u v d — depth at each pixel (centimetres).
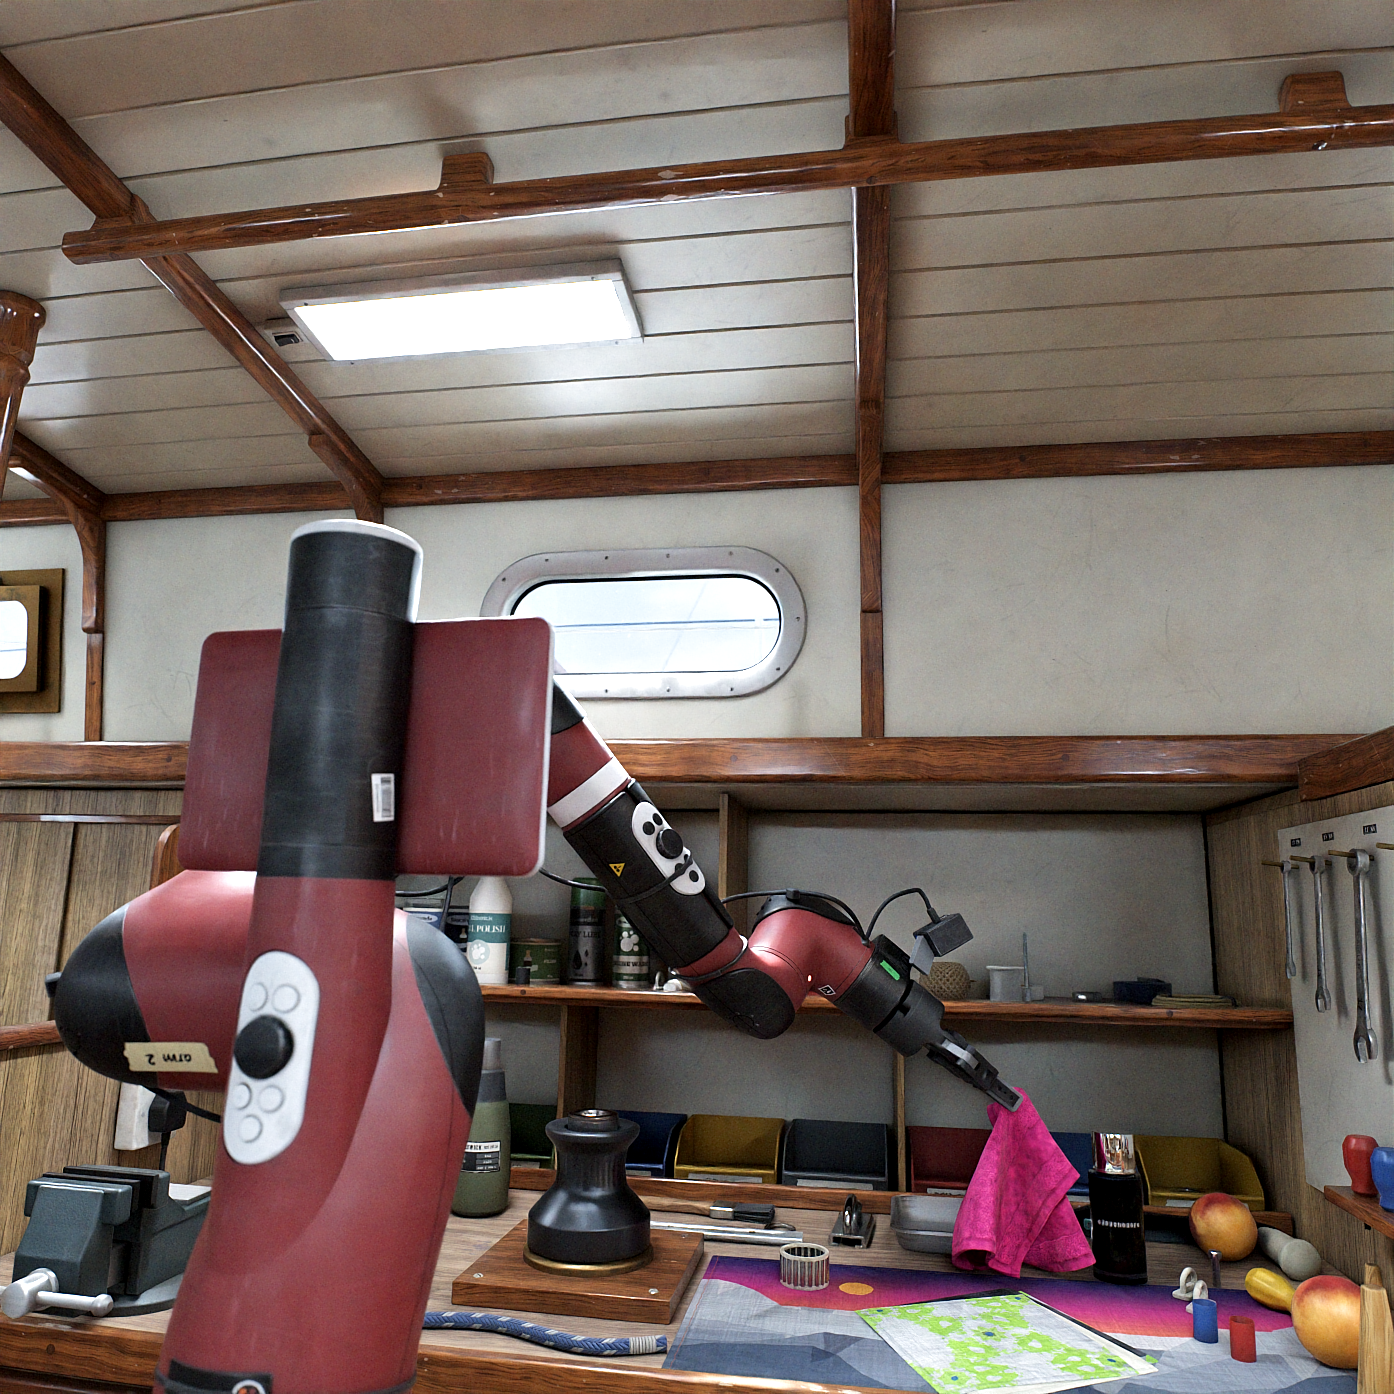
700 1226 123.2
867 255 97.7
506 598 144.8
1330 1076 113.9
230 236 93.2
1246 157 87.3
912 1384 83.6
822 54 79.3
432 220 90.5
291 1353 50.5
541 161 91.0
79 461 146.4
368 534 61.9
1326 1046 115.0
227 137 89.0
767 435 133.6
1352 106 77.9
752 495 140.0
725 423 131.3
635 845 100.5
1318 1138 116.9
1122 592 131.4
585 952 162.3
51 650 156.3
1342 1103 111.0
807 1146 156.6
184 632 153.3
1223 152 79.8
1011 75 80.5
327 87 83.6
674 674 140.5
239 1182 52.9
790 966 107.0
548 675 63.0
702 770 136.7
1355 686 126.2
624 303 107.2
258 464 145.6
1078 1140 150.1
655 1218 129.4
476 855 61.0
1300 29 75.2
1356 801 109.7
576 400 127.7
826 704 137.0
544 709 62.3
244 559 152.3
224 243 94.0
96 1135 122.2
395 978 61.9
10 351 110.0
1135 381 119.2
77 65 81.6
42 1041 113.0
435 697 63.6
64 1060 117.5
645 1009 167.6
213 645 68.6
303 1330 51.0
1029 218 95.6
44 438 140.6
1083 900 160.0
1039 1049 156.6
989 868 163.3
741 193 86.3
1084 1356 88.3
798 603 137.6
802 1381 83.9
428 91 83.8
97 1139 122.3
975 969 160.5
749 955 103.8
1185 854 158.9
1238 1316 90.5
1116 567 131.7
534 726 62.0
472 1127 129.3
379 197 90.6
